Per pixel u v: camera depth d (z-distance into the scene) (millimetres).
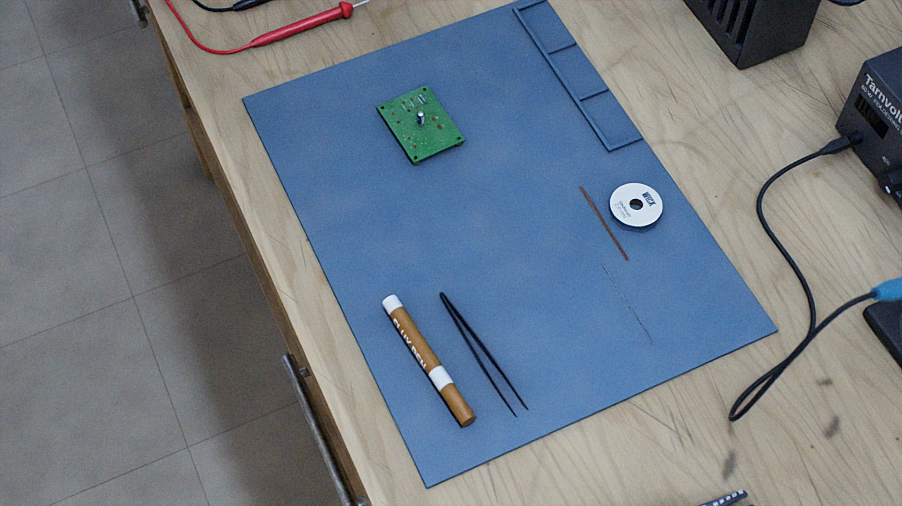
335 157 959
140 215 2019
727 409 837
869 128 926
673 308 879
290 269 904
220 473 1761
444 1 1058
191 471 1764
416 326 862
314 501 1736
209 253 1975
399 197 937
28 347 1881
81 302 1926
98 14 2278
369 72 1009
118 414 1816
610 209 926
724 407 838
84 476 1761
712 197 937
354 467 826
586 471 812
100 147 2100
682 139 969
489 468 814
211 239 1990
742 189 941
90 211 2024
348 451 823
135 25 2261
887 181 905
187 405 1823
